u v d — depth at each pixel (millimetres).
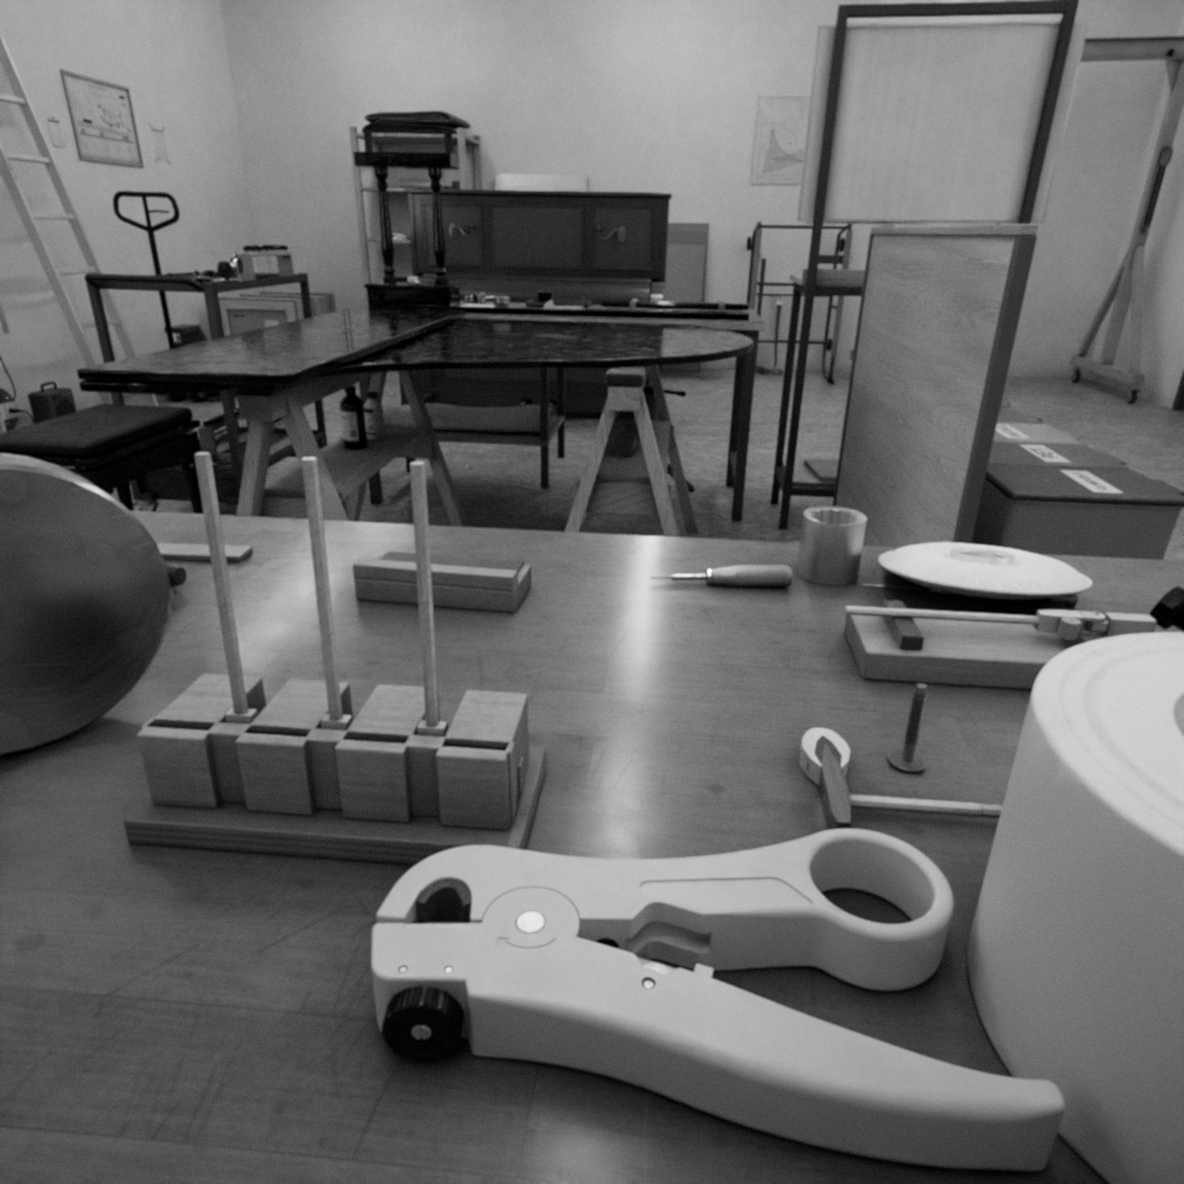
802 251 6742
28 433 2496
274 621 529
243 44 6562
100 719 423
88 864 328
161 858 331
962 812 356
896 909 312
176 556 621
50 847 337
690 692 456
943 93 2722
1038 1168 225
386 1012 247
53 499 369
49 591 379
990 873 272
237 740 326
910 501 2184
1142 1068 209
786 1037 233
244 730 333
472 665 480
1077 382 6747
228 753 335
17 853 333
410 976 249
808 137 2804
